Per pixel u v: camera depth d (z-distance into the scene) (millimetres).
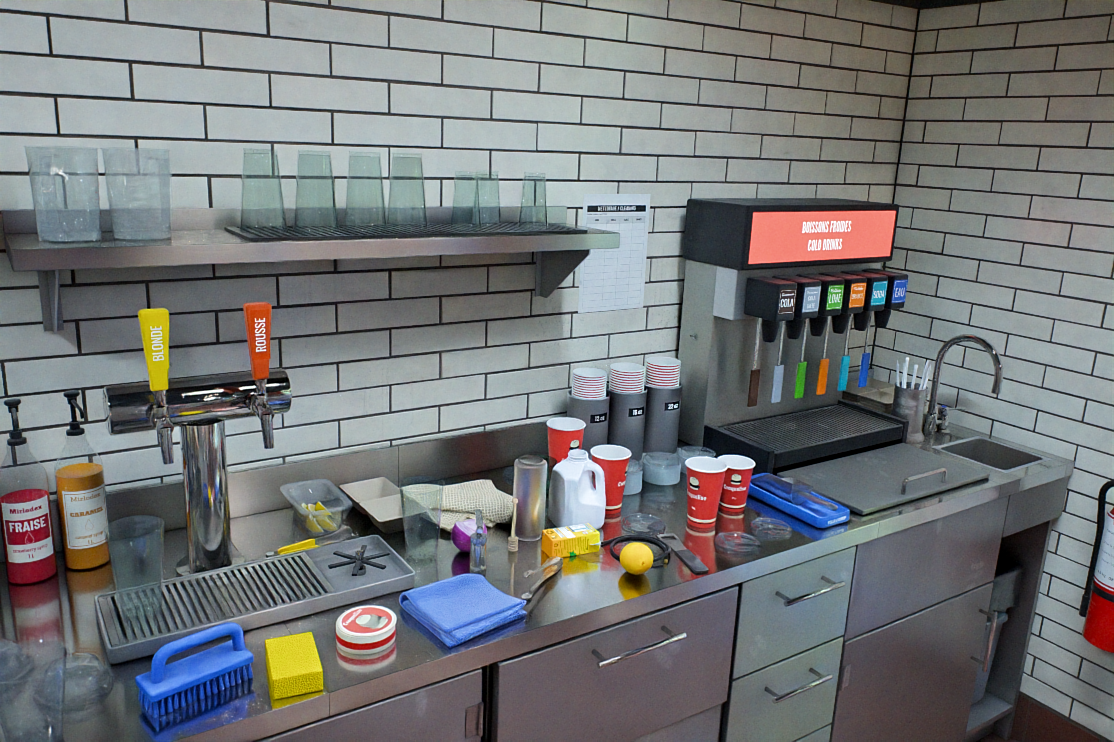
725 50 2299
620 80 2143
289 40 1706
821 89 2530
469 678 1424
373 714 1338
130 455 1722
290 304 1825
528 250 1837
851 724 2104
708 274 2285
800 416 2515
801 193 2579
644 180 2257
